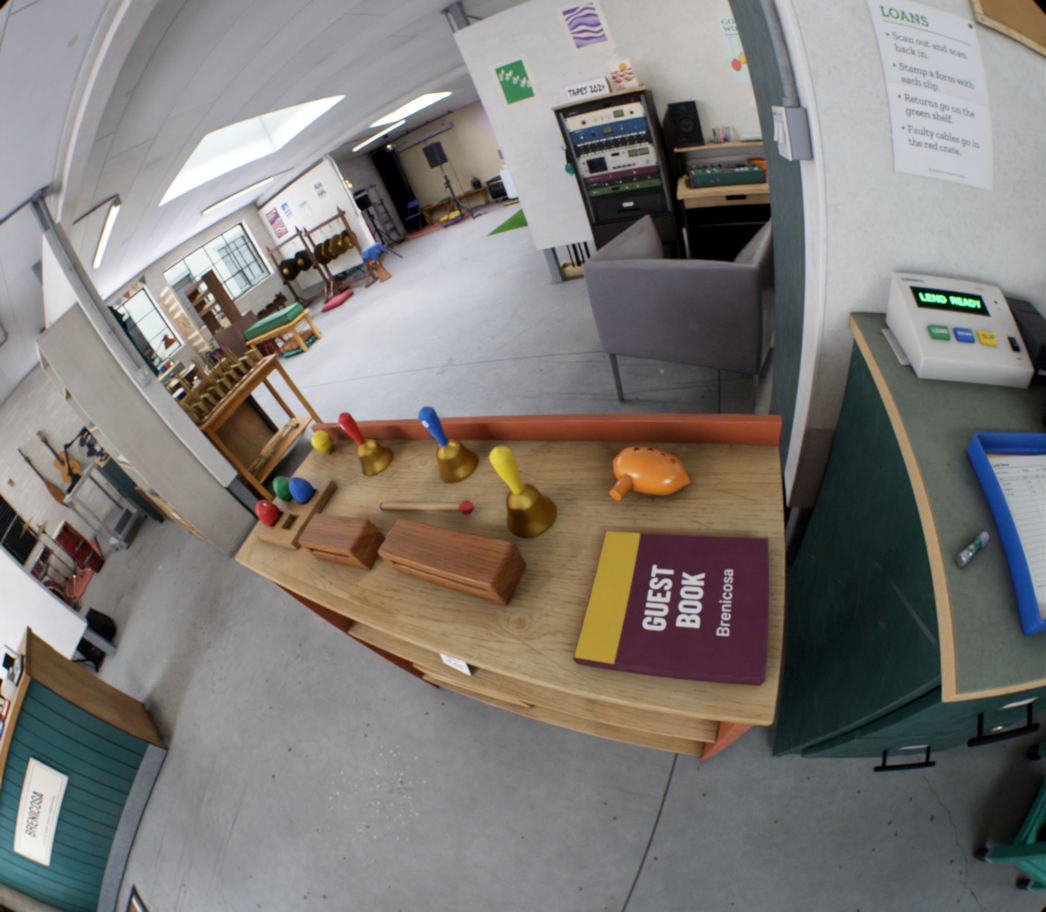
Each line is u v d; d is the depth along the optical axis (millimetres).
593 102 1761
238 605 1855
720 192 1739
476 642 423
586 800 866
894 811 482
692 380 1906
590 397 2074
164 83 893
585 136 1946
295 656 1510
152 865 727
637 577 398
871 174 358
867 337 476
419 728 1158
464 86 4936
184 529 2727
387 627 472
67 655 1513
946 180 285
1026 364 266
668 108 1822
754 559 362
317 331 4835
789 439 932
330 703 1305
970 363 326
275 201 5792
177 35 619
